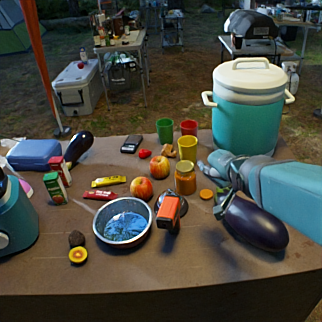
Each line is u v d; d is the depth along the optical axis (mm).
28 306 688
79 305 699
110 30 3131
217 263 696
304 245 729
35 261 695
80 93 2993
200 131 1234
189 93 3661
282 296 786
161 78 4156
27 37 6657
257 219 685
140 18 9364
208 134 1212
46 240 755
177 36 5047
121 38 2995
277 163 355
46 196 907
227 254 718
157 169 940
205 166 621
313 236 231
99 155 1101
